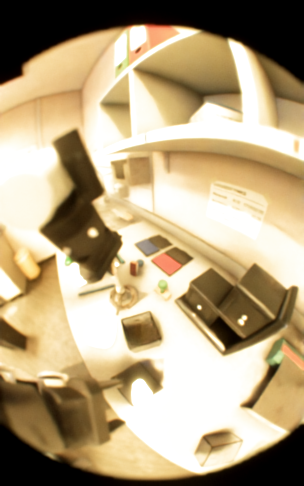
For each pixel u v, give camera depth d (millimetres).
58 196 107
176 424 110
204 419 108
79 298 405
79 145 92
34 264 1547
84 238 160
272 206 249
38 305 1226
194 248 587
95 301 399
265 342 233
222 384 180
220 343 258
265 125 66
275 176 201
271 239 289
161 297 402
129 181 590
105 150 341
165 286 366
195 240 560
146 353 275
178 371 231
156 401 170
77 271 491
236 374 191
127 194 907
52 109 645
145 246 595
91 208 159
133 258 554
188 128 121
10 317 982
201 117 148
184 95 172
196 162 391
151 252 562
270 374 147
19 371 163
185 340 296
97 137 927
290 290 138
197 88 146
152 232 703
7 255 1156
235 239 409
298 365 93
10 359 545
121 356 267
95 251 203
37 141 850
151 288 437
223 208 399
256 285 176
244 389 147
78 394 69
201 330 304
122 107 277
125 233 708
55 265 1801
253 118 55
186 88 154
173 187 549
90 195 141
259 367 181
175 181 521
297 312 222
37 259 1742
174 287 435
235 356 233
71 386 83
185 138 139
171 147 290
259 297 157
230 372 201
